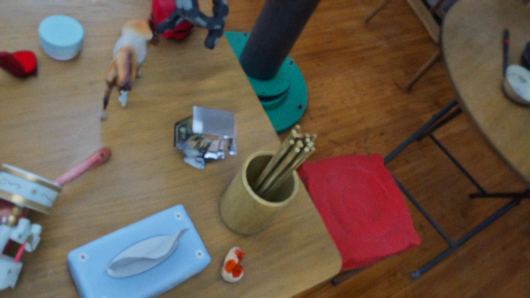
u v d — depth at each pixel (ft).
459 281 5.879
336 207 3.899
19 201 1.807
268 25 5.158
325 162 4.110
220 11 2.269
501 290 6.045
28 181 1.837
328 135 6.411
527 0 6.732
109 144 2.460
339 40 7.632
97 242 1.977
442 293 5.689
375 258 3.808
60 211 2.187
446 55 4.070
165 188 2.440
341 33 7.753
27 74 2.476
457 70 4.006
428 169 6.759
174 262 2.045
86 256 1.928
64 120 2.442
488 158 7.381
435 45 8.580
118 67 2.179
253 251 2.428
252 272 2.365
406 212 4.135
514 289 6.133
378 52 7.838
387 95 7.320
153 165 2.486
